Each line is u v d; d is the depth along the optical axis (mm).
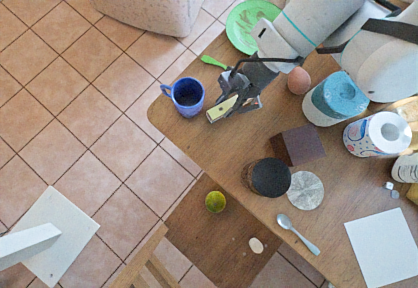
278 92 600
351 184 553
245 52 601
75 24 1480
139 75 1411
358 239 525
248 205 538
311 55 625
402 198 548
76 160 1297
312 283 1184
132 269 471
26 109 1353
